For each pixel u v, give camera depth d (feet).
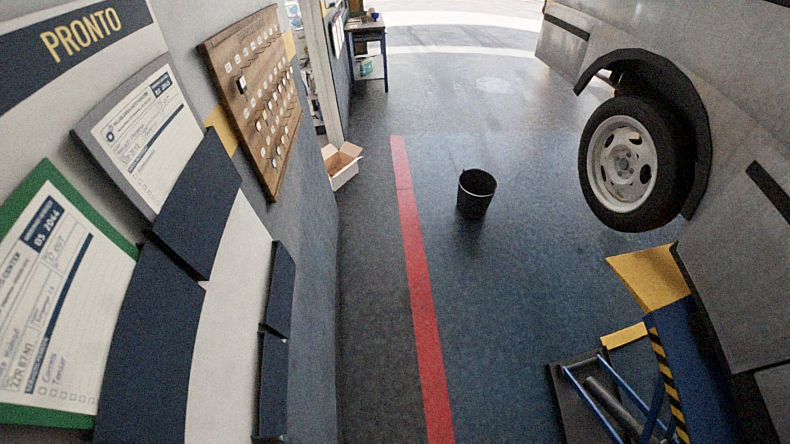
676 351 1.745
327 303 4.384
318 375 3.290
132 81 0.719
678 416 1.427
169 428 0.719
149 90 0.834
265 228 2.362
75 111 0.495
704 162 1.557
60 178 0.446
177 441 0.730
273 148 2.509
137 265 0.783
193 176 1.202
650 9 1.612
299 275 3.186
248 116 1.958
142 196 0.856
